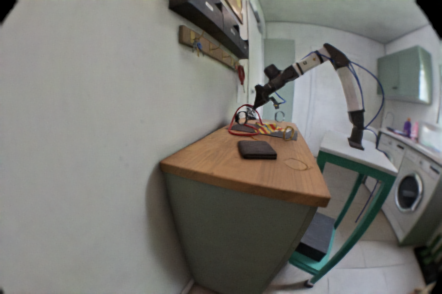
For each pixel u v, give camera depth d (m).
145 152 0.322
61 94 0.125
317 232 0.674
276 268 0.354
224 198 0.321
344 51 1.495
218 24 0.382
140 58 0.244
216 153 0.398
